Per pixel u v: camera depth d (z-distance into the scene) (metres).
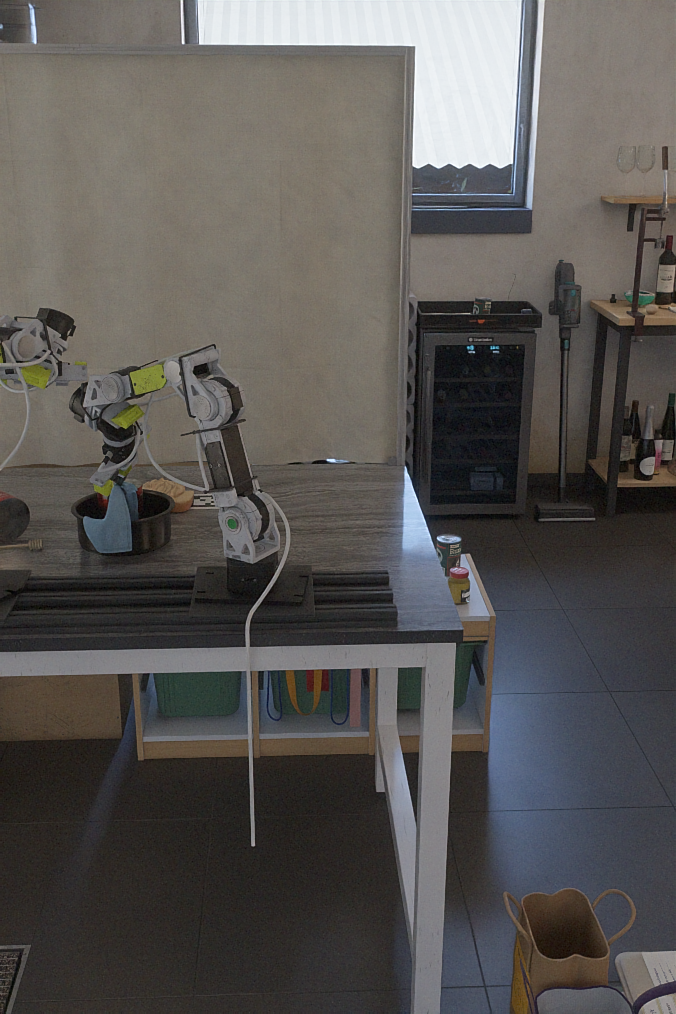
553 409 5.206
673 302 4.977
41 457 2.661
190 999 2.270
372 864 2.676
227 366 2.599
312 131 2.422
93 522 2.078
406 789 2.584
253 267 2.514
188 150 2.434
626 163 4.839
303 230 2.491
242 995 2.282
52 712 3.166
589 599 4.118
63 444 2.633
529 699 3.423
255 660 1.837
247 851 2.721
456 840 2.764
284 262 2.508
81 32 4.558
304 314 2.558
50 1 4.513
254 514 1.809
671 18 4.646
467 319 4.678
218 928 2.466
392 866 2.669
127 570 2.054
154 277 2.512
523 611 4.019
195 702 3.076
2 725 3.172
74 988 2.298
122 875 2.635
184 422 2.650
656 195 4.892
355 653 1.842
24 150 2.413
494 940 2.433
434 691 1.875
